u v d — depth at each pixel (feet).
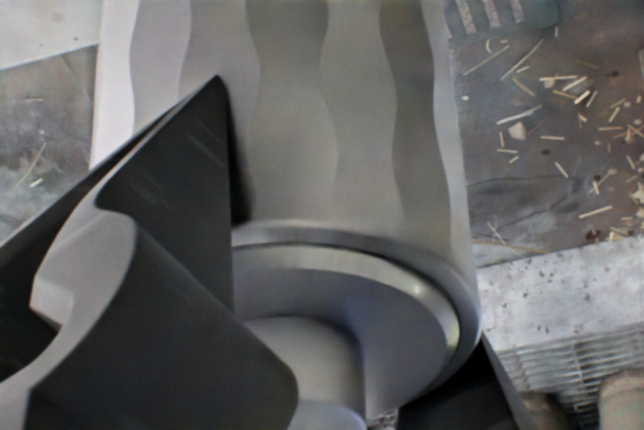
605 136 6.051
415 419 0.646
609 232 6.652
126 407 0.341
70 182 6.155
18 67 5.528
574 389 6.927
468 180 6.269
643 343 6.550
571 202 6.439
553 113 5.909
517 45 5.554
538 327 6.550
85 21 1.090
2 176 6.097
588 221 6.570
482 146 6.074
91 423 0.340
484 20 5.406
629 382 6.673
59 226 0.498
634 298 6.478
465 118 5.914
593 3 5.371
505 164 6.184
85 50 5.445
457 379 0.642
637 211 6.521
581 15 5.424
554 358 6.652
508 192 6.355
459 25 5.424
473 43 5.536
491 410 0.619
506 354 6.579
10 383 0.342
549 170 6.233
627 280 6.542
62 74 5.576
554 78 5.711
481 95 5.796
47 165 6.049
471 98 5.810
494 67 5.657
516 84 5.748
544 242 6.696
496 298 6.706
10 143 5.914
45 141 5.915
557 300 6.598
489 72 5.681
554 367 6.706
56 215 0.502
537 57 5.617
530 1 5.328
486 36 5.481
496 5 5.340
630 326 6.430
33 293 0.384
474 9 5.354
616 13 5.420
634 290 6.501
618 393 6.675
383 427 7.134
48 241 0.493
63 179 6.135
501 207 6.447
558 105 5.868
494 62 5.632
